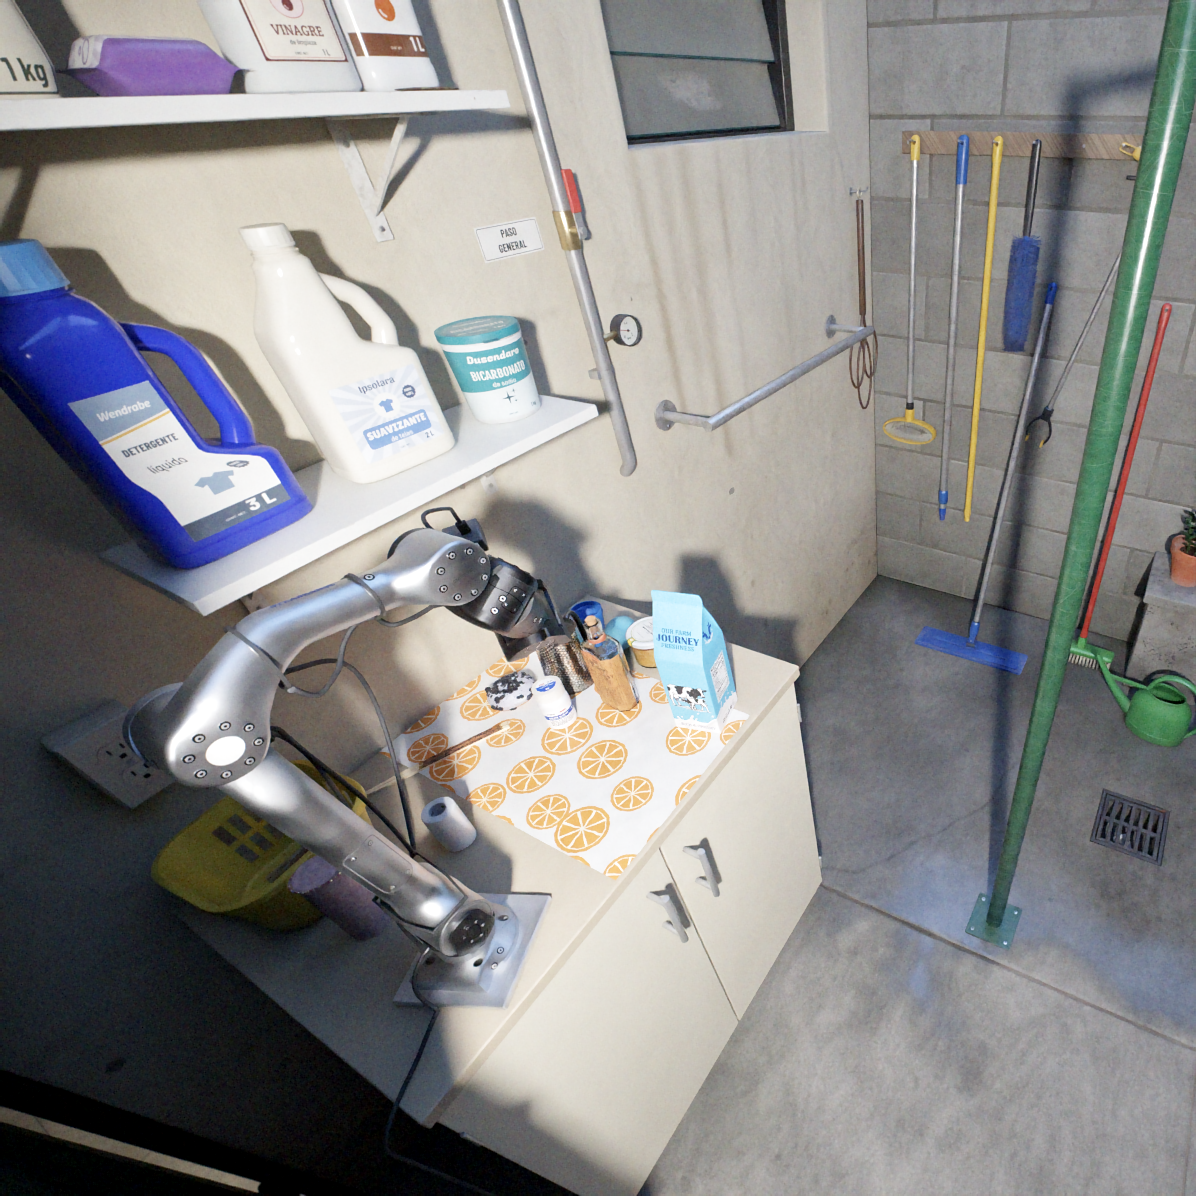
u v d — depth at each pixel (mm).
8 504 629
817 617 2486
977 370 2118
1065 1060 1446
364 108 635
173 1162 1297
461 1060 708
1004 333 1980
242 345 763
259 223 745
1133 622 2492
